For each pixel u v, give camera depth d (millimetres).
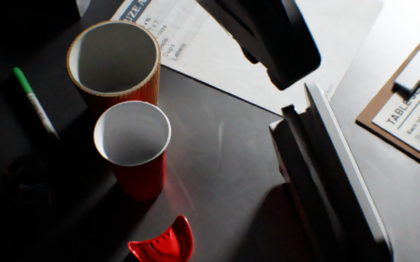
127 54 1052
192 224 1000
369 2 1142
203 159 1041
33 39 1146
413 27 1120
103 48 1039
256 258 975
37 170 1046
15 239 1003
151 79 972
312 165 864
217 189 1021
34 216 1016
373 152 1033
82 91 972
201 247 985
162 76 1104
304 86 906
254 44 700
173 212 1009
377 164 1024
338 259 844
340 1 1146
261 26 655
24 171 1046
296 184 888
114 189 1028
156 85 1005
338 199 872
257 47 696
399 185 1009
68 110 1087
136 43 1031
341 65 1095
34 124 1080
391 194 1004
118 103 979
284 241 983
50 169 1047
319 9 1141
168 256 969
